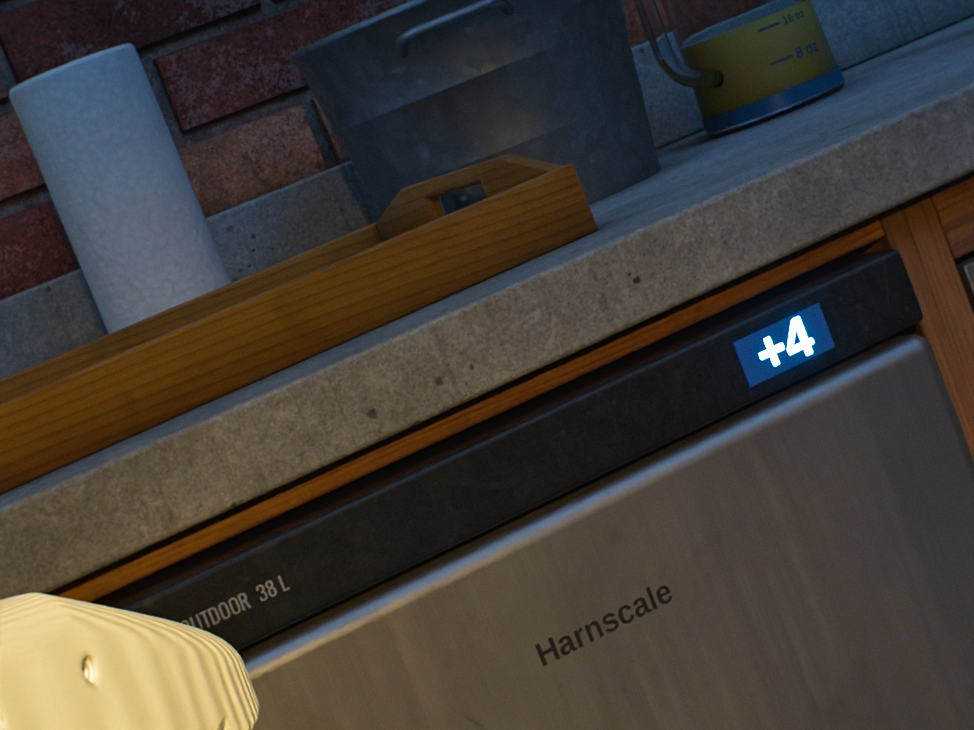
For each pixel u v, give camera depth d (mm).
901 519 1348
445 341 1247
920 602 1351
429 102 1613
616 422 1280
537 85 1613
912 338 1362
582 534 1267
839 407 1334
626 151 1658
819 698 1322
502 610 1247
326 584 1210
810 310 1331
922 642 1350
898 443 1349
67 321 1770
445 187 1517
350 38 1615
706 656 1294
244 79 1862
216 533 1224
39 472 1227
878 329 1349
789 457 1320
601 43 1645
